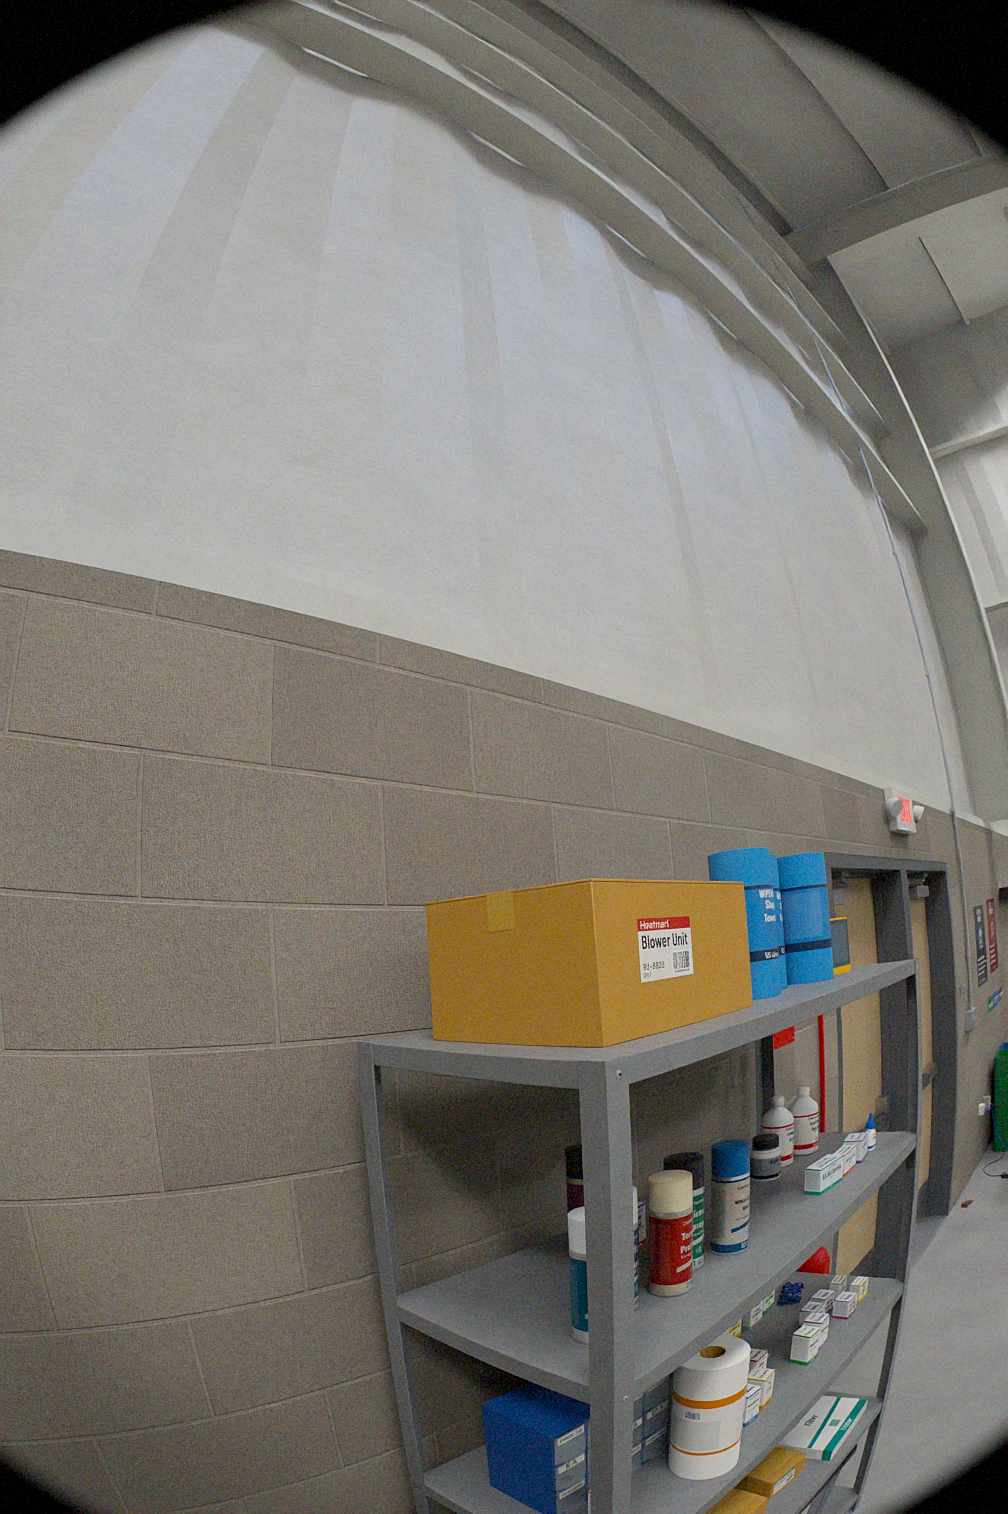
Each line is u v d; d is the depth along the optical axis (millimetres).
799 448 3799
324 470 1446
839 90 4290
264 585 1148
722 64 4309
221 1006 970
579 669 1657
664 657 2122
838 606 3477
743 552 2785
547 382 2134
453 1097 1202
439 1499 823
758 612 2735
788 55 3874
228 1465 728
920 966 3600
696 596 2395
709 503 2729
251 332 1386
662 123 4536
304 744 1149
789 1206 1192
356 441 1499
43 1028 790
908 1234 1406
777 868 1424
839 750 3134
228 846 1030
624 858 1634
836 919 1550
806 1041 2116
